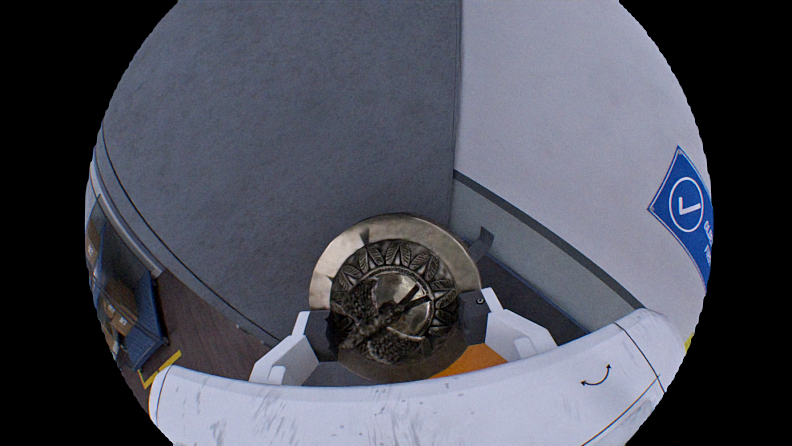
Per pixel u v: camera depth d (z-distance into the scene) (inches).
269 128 8.87
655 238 9.88
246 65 6.72
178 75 5.00
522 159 15.65
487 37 11.87
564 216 15.34
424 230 4.77
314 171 11.63
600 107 9.48
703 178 4.66
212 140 7.39
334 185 13.00
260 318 14.13
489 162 18.06
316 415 2.15
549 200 15.70
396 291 4.20
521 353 2.88
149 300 53.55
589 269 15.56
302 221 12.77
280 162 10.09
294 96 8.81
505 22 10.37
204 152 7.38
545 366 2.31
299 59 7.97
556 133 12.62
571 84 10.06
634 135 8.60
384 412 2.18
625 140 9.23
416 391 2.39
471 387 2.31
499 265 22.30
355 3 7.72
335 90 9.90
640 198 9.95
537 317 18.94
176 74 4.91
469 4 10.95
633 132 8.56
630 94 7.52
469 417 2.00
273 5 5.80
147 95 4.37
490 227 22.09
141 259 58.48
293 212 12.04
